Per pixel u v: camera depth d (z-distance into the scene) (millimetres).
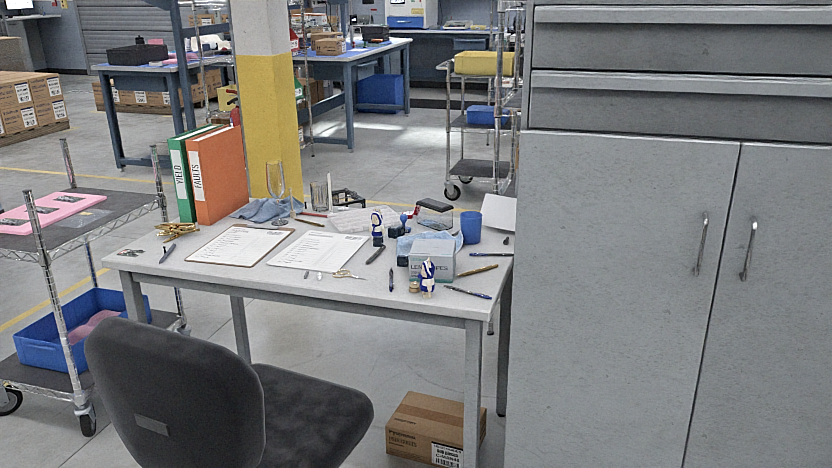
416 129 6935
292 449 1570
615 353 1552
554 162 1426
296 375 1855
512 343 1628
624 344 1537
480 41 8173
